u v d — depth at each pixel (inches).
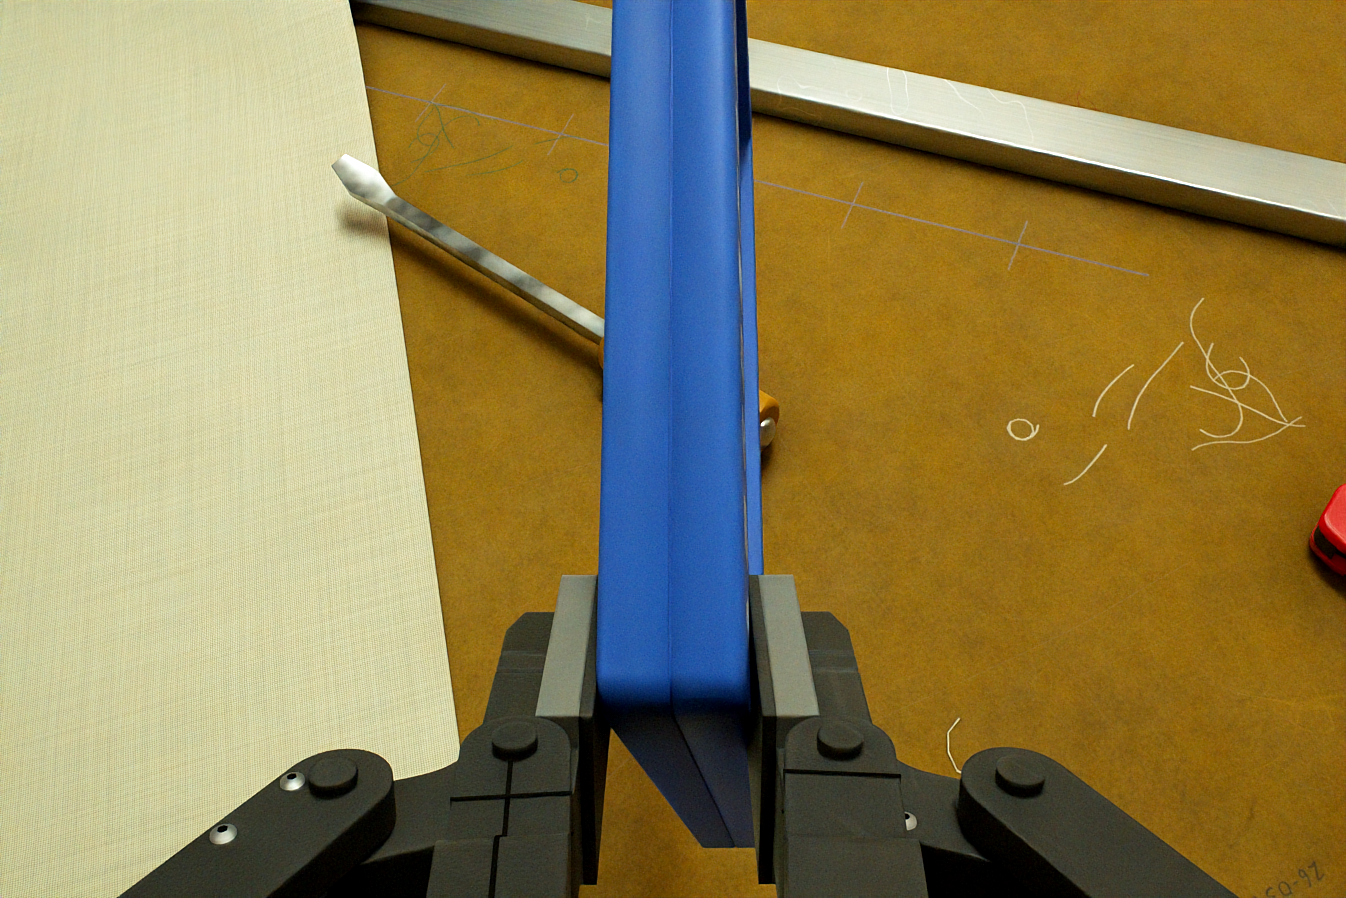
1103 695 19.85
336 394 25.11
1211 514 21.56
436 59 31.31
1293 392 22.86
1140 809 18.75
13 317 27.35
